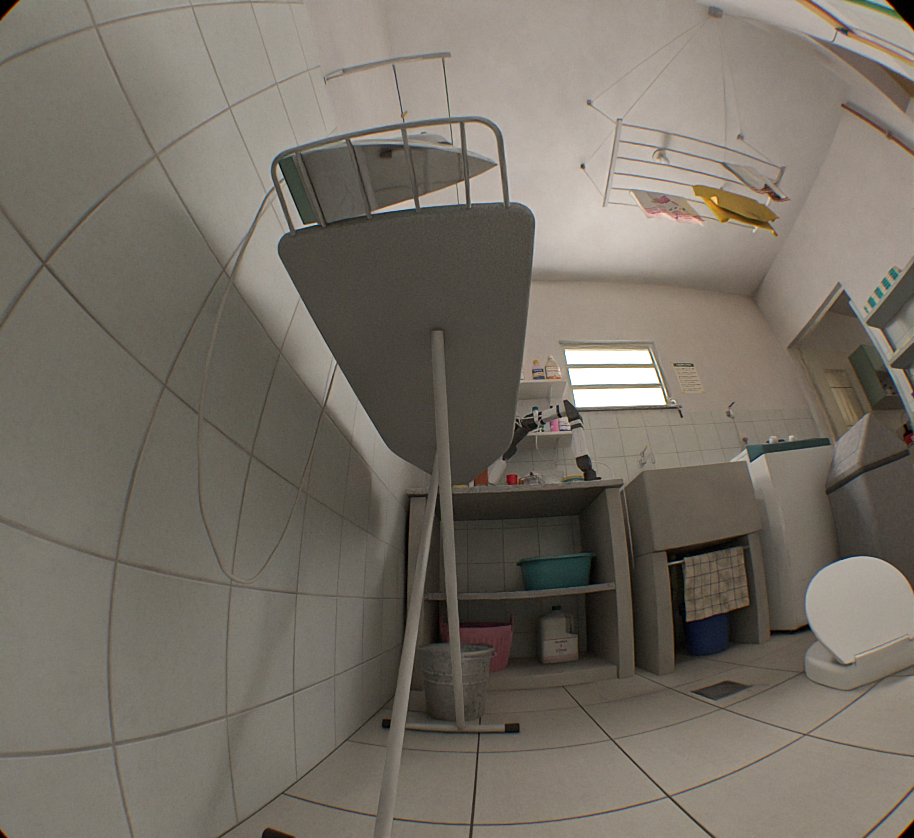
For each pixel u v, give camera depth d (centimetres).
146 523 27.5
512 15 100.9
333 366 83.2
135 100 16.6
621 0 79.6
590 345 254.8
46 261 14.1
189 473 35.4
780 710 39.9
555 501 165.2
